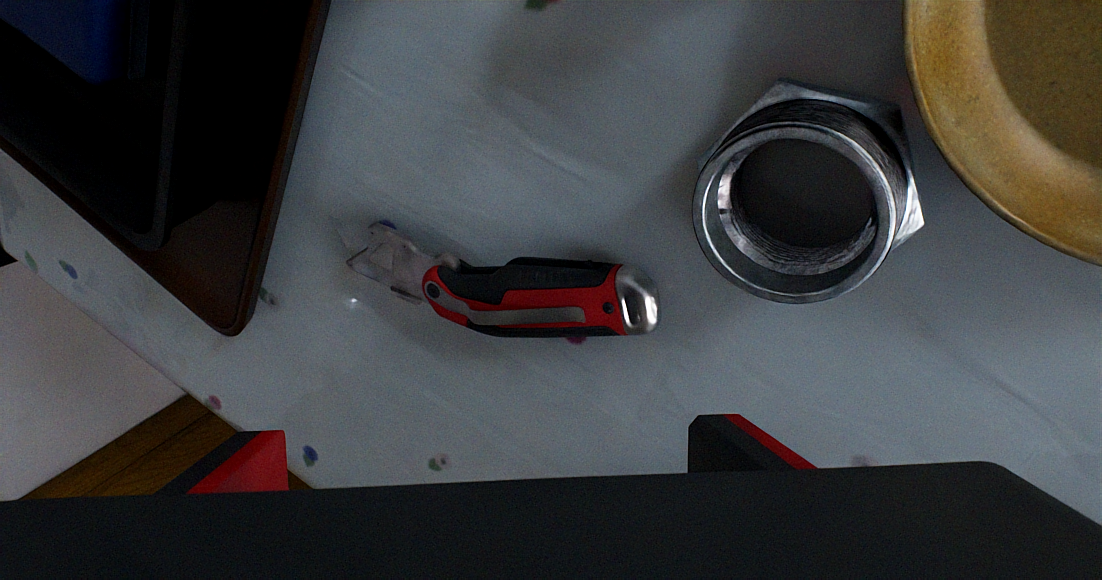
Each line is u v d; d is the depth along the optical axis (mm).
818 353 271
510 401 358
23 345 961
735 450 107
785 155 247
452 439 391
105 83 348
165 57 355
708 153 249
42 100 391
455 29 286
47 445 1103
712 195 235
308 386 432
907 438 269
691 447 125
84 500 59
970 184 201
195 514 57
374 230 333
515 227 313
